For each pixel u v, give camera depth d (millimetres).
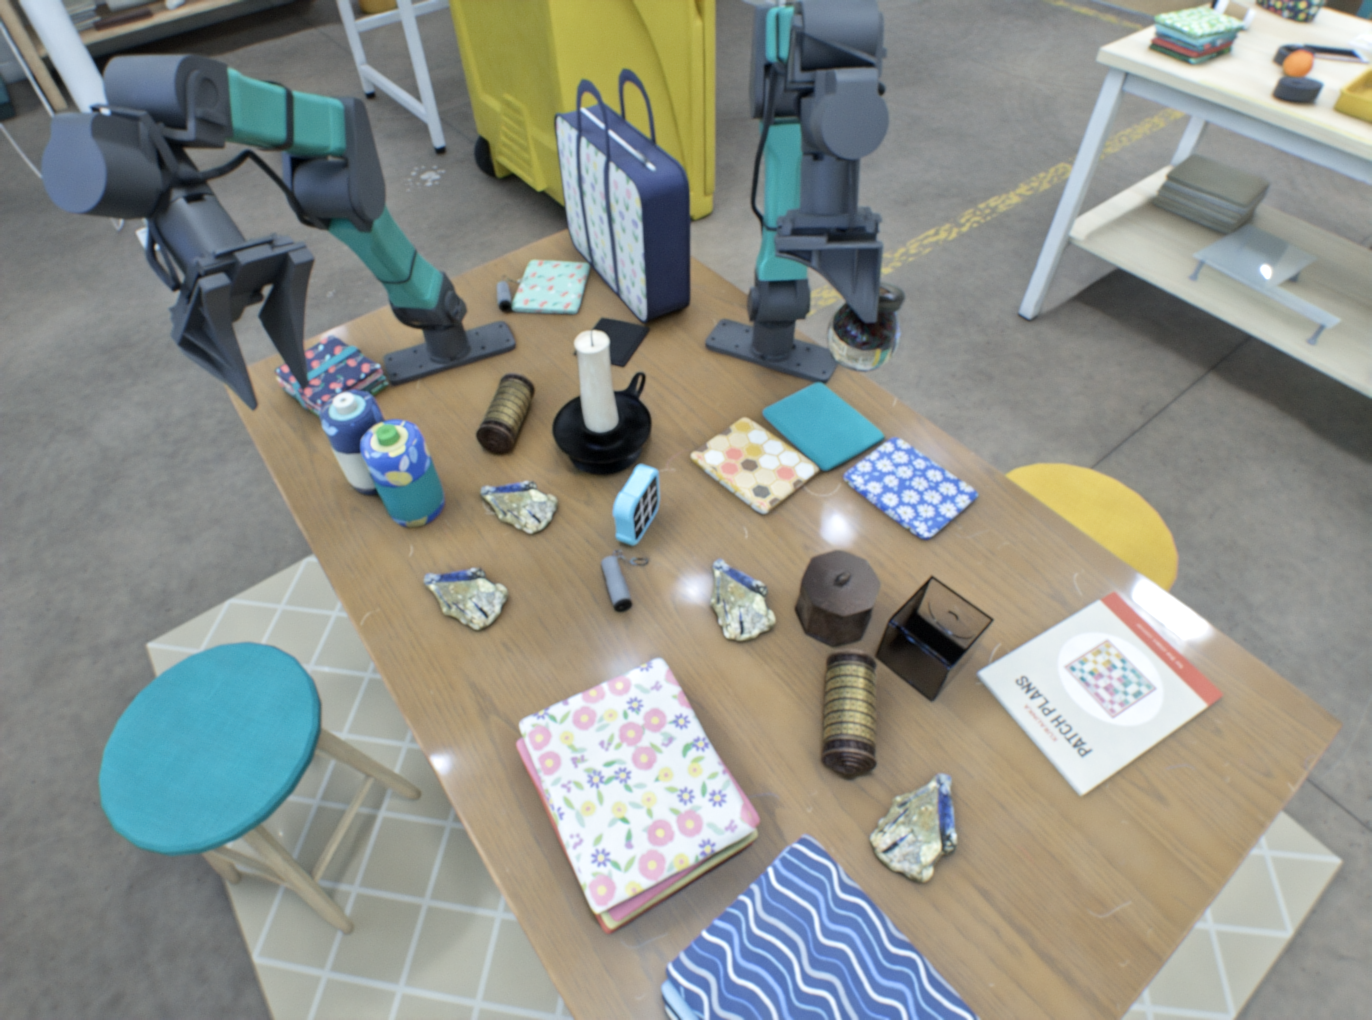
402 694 828
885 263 2614
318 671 1695
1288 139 1604
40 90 4101
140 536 1975
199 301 576
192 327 608
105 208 537
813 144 696
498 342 1195
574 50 2179
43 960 1338
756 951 582
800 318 1061
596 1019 629
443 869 1416
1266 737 751
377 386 1142
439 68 3930
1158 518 1272
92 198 525
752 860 704
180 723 1111
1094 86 3498
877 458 1001
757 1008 557
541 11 2146
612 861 656
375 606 903
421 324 1110
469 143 3342
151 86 566
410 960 1320
